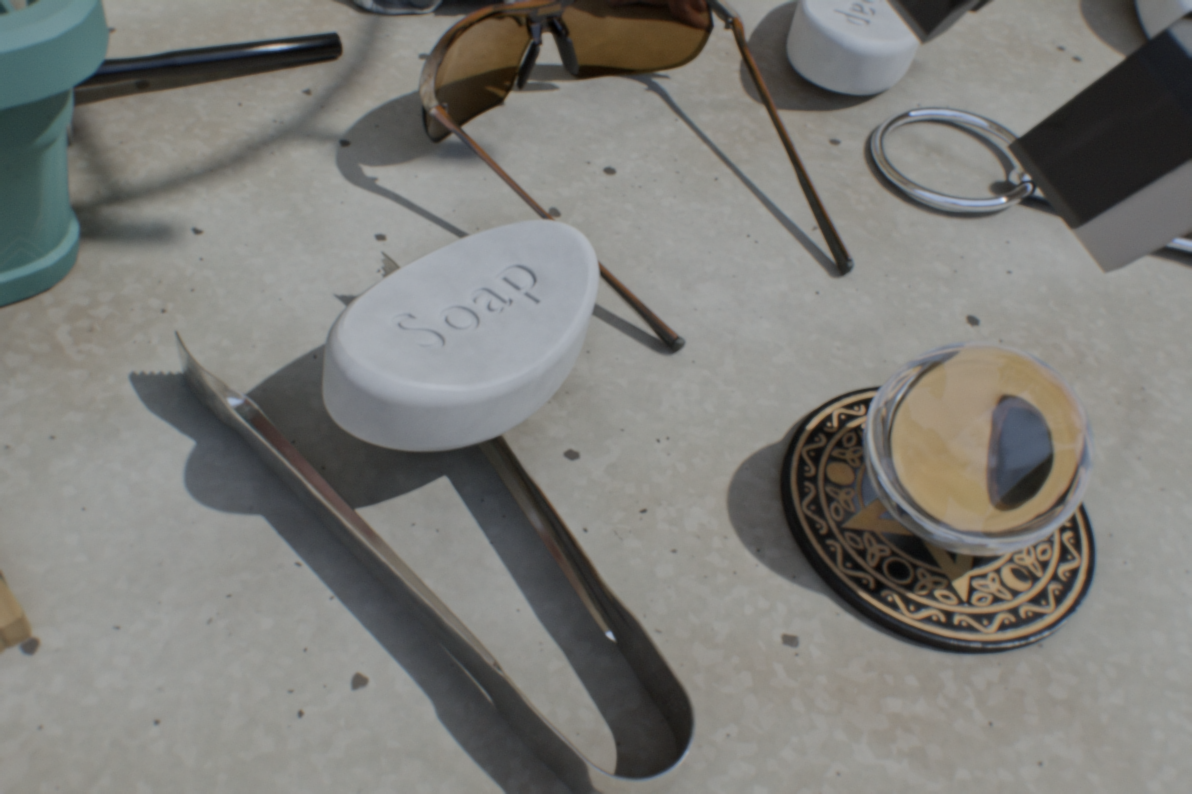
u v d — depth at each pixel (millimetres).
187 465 319
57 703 271
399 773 270
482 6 492
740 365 372
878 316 396
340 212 395
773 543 327
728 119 462
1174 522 353
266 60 434
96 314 350
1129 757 299
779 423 358
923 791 285
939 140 471
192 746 268
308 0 476
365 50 459
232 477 318
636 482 335
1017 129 483
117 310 352
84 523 303
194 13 459
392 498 320
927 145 468
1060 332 403
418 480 325
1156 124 91
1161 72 89
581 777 264
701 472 341
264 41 434
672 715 283
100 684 275
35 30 277
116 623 286
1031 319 406
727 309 389
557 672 292
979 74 508
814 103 477
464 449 334
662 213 418
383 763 271
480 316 313
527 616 301
